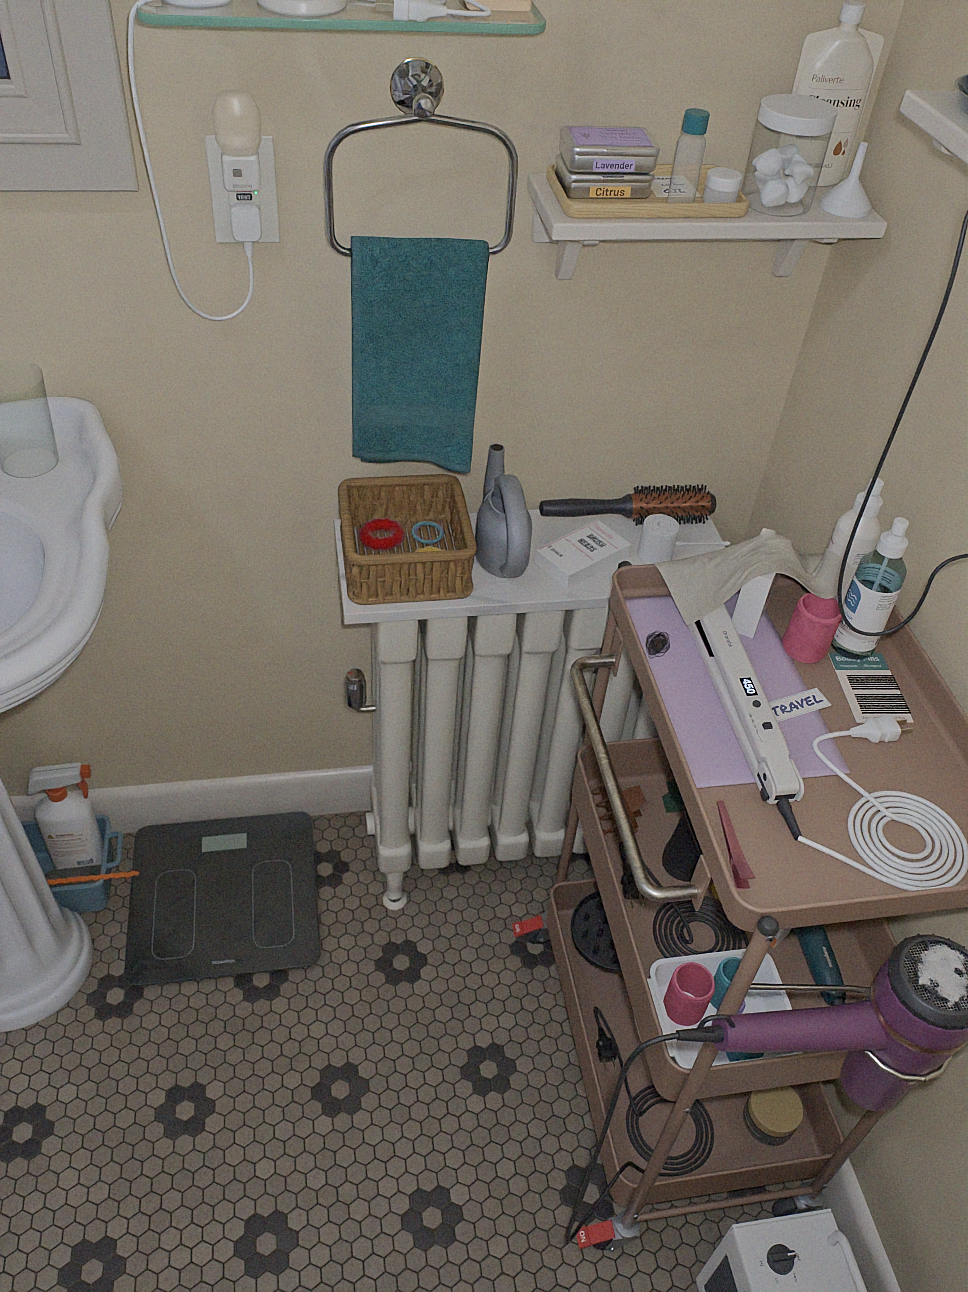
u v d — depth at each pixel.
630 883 1.314
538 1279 1.394
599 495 1.517
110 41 1.005
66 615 1.031
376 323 1.190
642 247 1.264
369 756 1.835
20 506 1.160
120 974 1.663
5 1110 1.504
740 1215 1.468
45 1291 1.350
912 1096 1.254
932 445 1.125
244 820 1.852
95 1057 1.566
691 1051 1.179
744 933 1.289
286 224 1.177
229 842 1.817
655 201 1.128
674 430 1.459
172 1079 1.550
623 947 1.231
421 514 1.417
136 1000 1.634
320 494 1.436
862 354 1.250
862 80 1.127
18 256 1.153
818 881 0.942
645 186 1.120
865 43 1.105
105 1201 1.428
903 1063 0.885
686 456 1.494
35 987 1.571
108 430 1.317
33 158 1.065
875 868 0.952
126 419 1.311
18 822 1.436
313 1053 1.592
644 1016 1.167
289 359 1.291
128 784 1.783
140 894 1.734
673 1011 1.188
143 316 1.223
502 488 1.291
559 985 1.696
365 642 1.644
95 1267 1.372
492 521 1.323
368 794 1.886
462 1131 1.524
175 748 1.741
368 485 1.368
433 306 1.192
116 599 1.505
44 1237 1.392
